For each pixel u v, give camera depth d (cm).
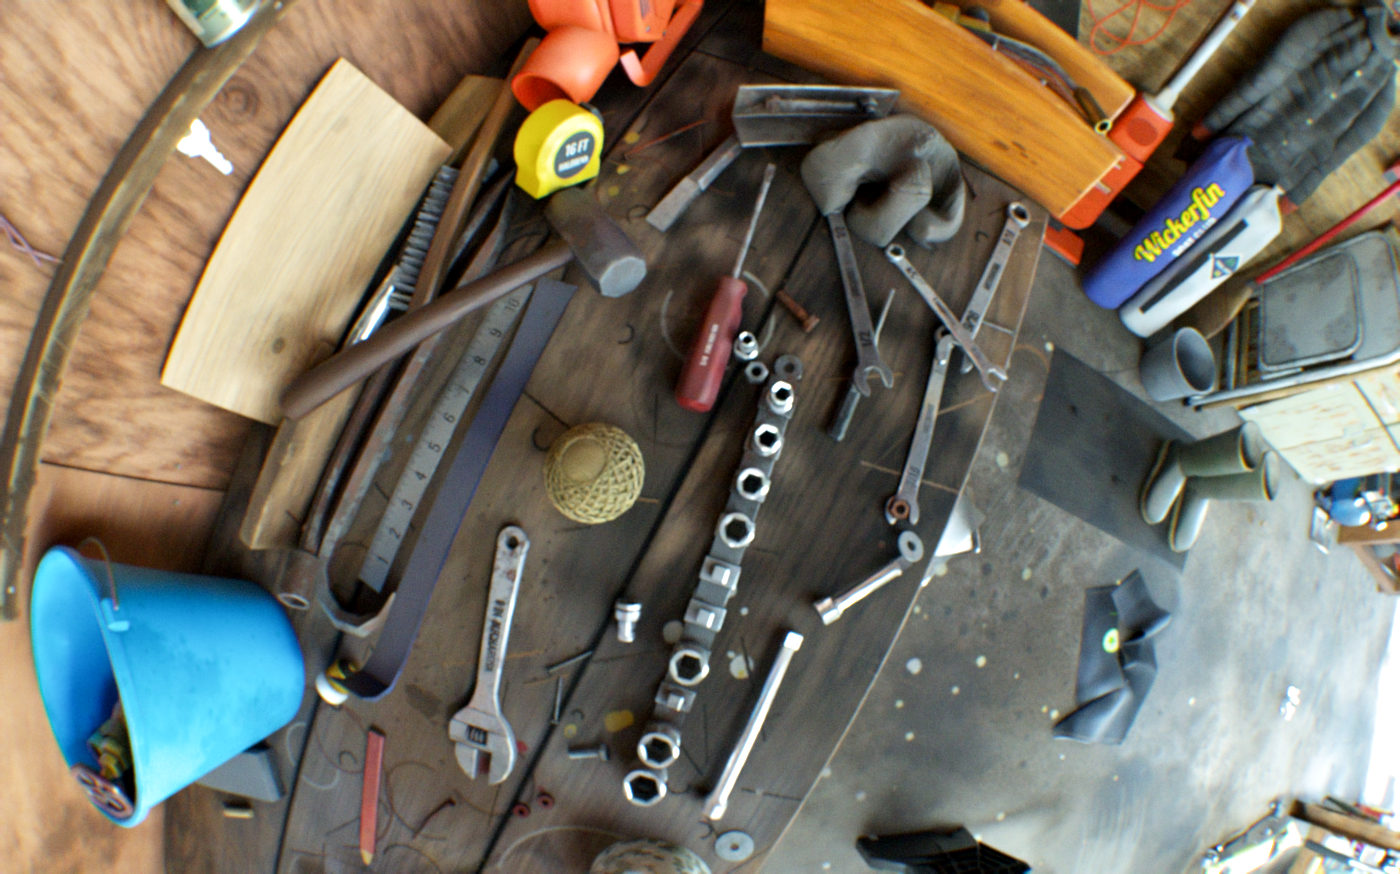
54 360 14.2
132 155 15.2
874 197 40.2
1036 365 136.6
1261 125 68.4
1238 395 111.0
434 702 34.2
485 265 38.5
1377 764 98.9
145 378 24.7
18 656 13.2
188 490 32.1
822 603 34.3
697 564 36.2
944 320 38.0
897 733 119.9
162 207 20.8
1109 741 117.0
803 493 37.0
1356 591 120.6
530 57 35.4
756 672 34.9
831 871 112.7
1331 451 100.8
